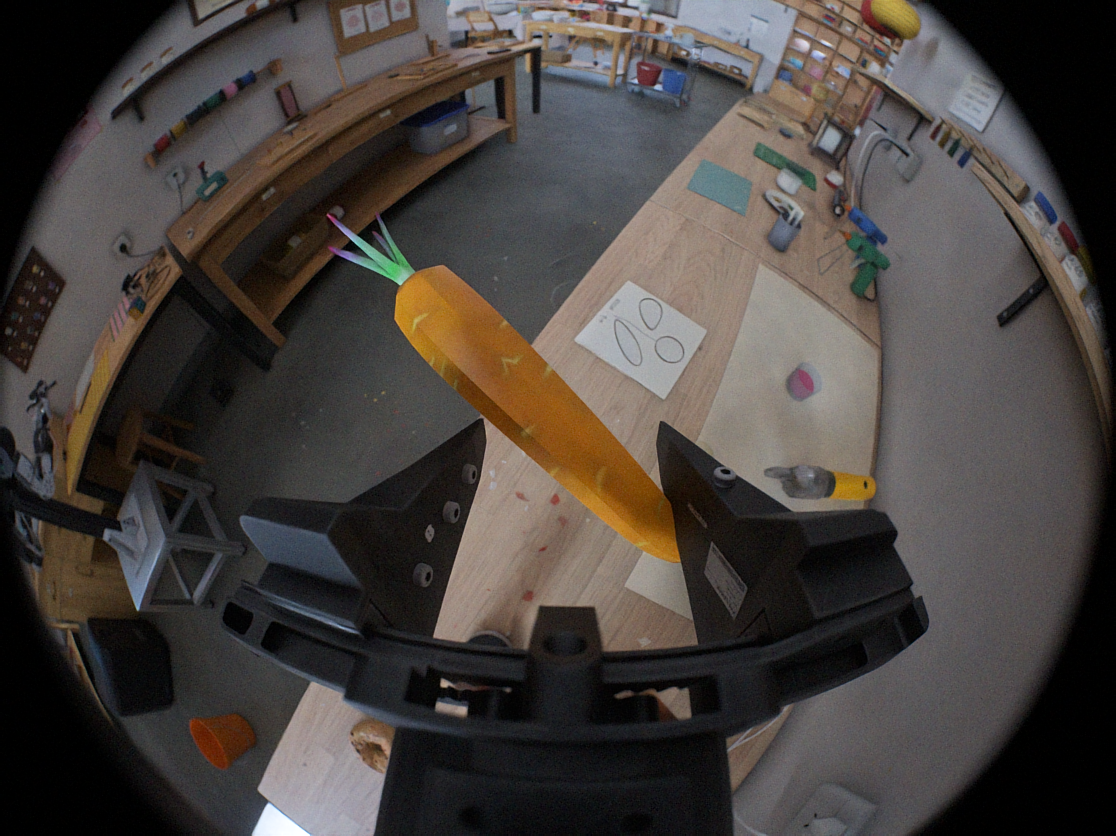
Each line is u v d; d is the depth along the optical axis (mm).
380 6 794
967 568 169
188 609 776
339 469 1210
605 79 2813
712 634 77
